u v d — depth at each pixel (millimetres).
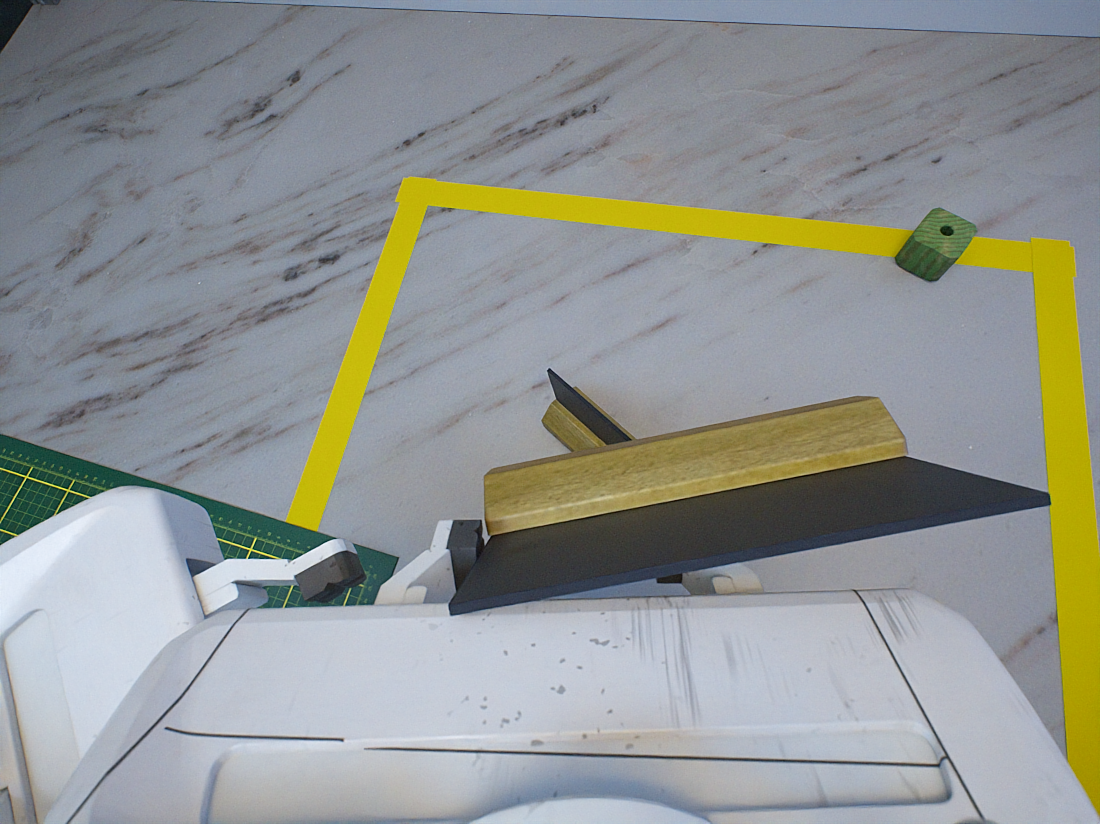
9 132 713
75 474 540
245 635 141
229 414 548
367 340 559
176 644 137
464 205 602
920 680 127
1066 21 582
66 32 768
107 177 670
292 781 112
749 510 171
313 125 664
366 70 685
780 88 611
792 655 133
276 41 719
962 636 136
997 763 110
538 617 144
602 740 118
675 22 659
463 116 645
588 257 565
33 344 600
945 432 473
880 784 110
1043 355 486
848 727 119
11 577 180
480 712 122
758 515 165
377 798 109
